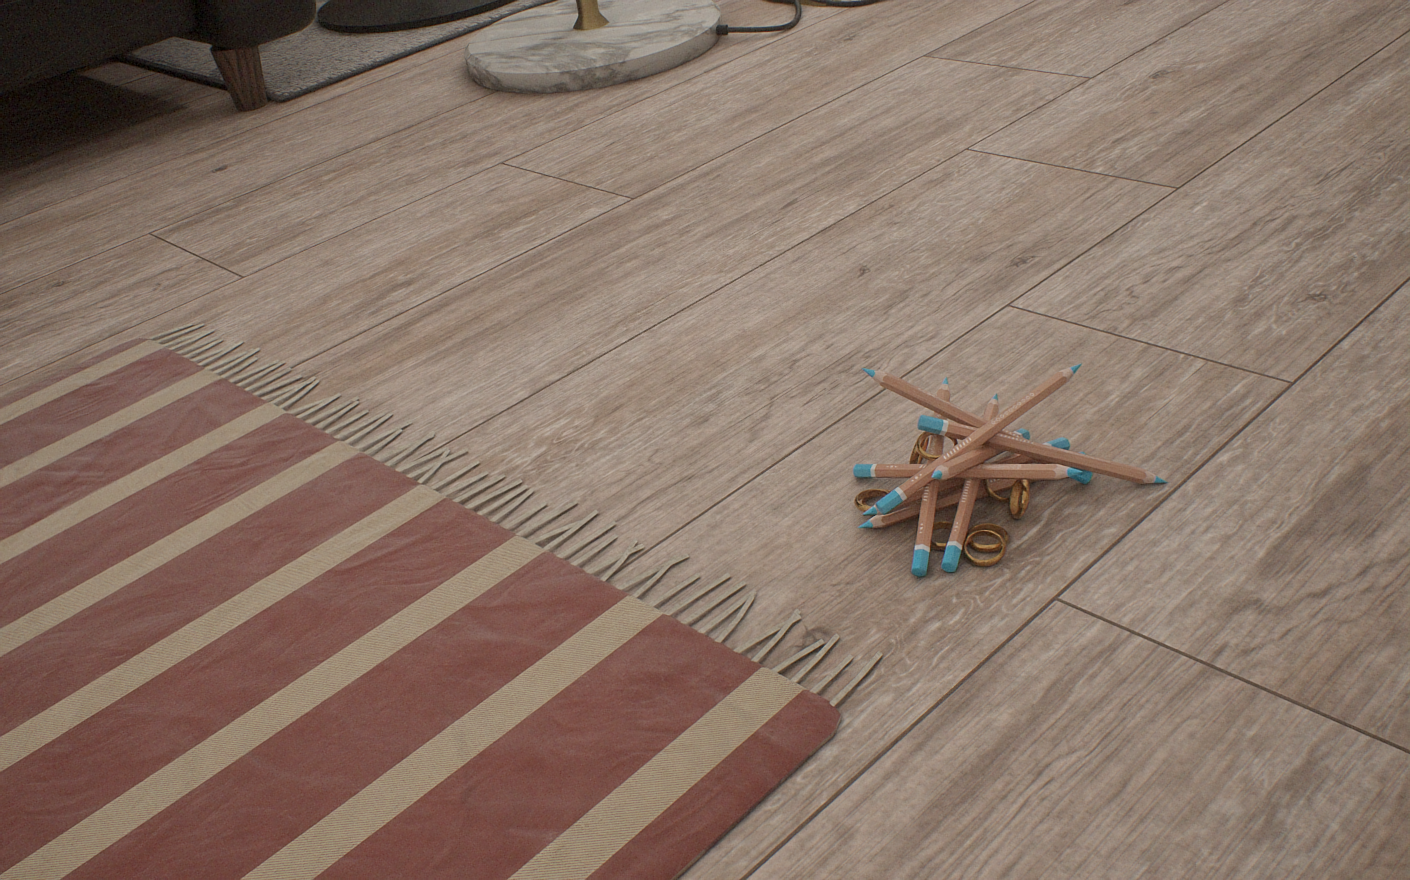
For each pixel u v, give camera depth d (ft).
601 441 2.570
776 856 1.671
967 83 3.954
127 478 2.697
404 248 3.544
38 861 1.836
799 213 3.340
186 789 1.911
